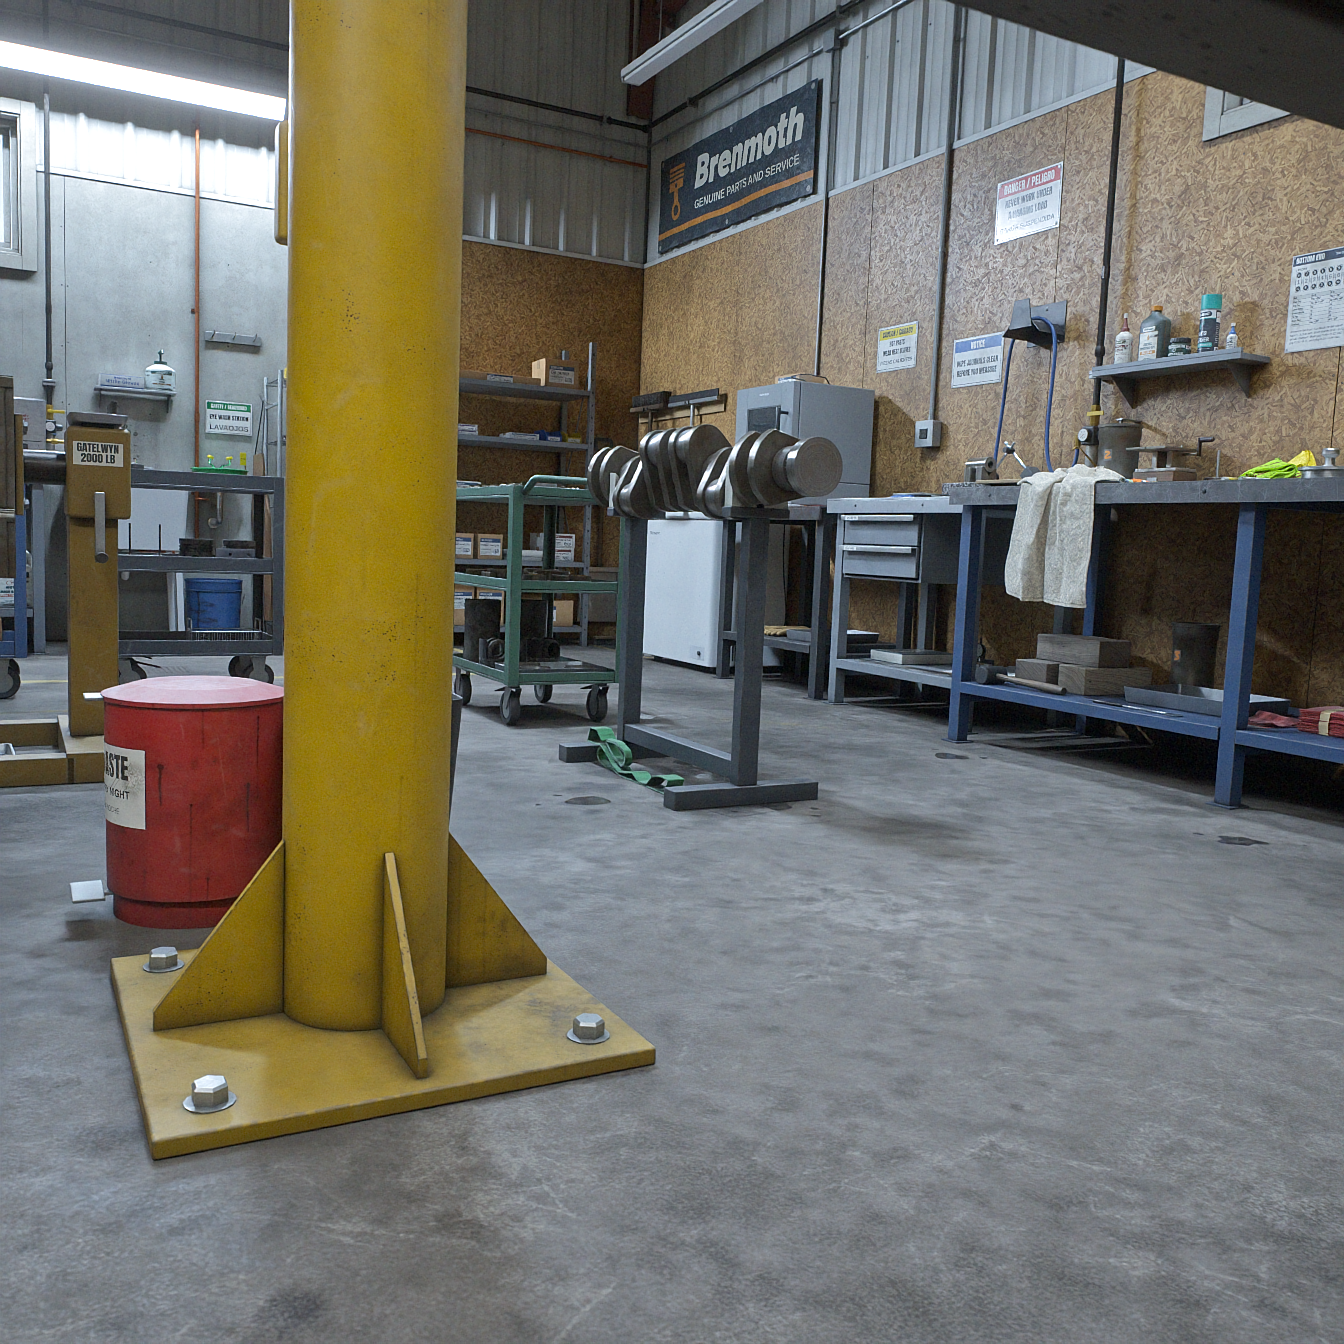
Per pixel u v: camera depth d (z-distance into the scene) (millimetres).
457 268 1558
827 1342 1025
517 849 2592
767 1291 1092
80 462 3180
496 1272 1104
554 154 7557
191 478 4595
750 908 2240
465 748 3781
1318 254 3846
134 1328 1007
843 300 6034
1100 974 1961
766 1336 1030
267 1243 1134
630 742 3719
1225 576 4157
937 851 2724
